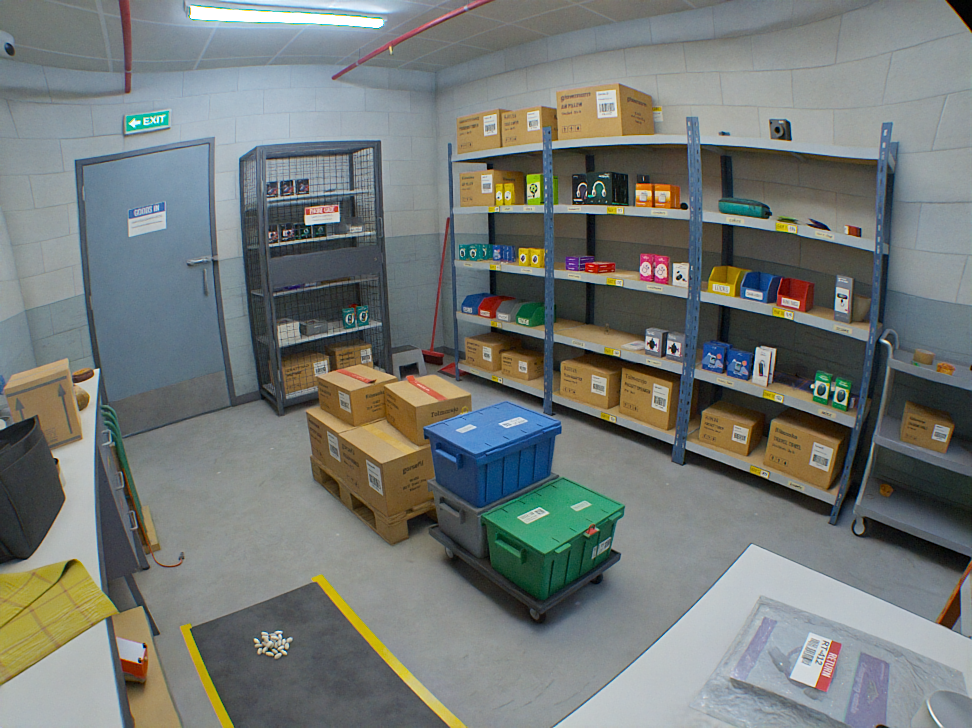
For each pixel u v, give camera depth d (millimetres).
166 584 1827
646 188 2499
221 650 1522
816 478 2124
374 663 1535
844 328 1826
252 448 3094
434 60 3642
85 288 2771
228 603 1769
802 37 1766
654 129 2693
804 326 2343
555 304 3545
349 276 3708
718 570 1886
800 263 2259
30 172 2287
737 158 2347
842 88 1717
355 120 3753
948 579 1517
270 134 3354
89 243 2695
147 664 1133
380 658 1561
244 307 3669
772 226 1982
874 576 1633
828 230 1914
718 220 2199
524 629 1686
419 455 2152
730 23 2003
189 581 1866
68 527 655
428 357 4643
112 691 382
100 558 604
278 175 3517
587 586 1880
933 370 1554
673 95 2496
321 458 2589
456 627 1706
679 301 2948
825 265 2139
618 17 2456
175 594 1776
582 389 3247
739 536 2083
